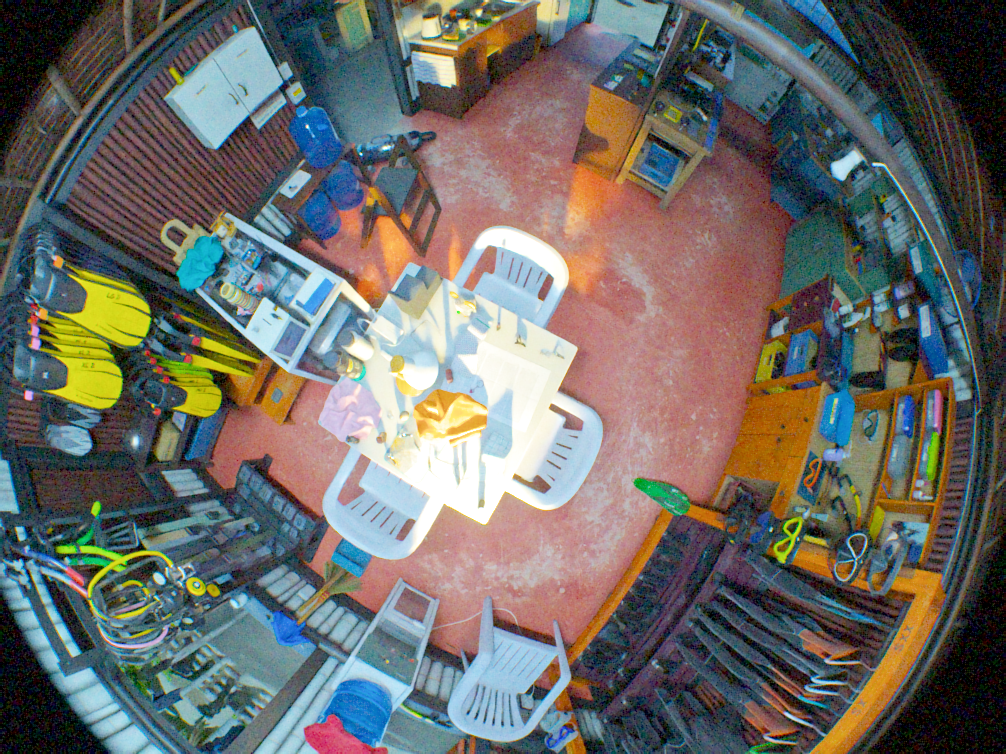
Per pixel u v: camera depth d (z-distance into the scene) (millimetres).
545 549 2052
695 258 2399
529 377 1507
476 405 1460
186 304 1331
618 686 1604
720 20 349
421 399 1490
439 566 2028
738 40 2042
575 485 1383
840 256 1511
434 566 2028
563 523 2081
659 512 2086
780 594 1215
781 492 1362
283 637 1153
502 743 1148
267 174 1692
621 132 1957
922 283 673
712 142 1673
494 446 1433
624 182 2507
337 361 1223
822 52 1171
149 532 873
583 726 1436
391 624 1495
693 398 2216
